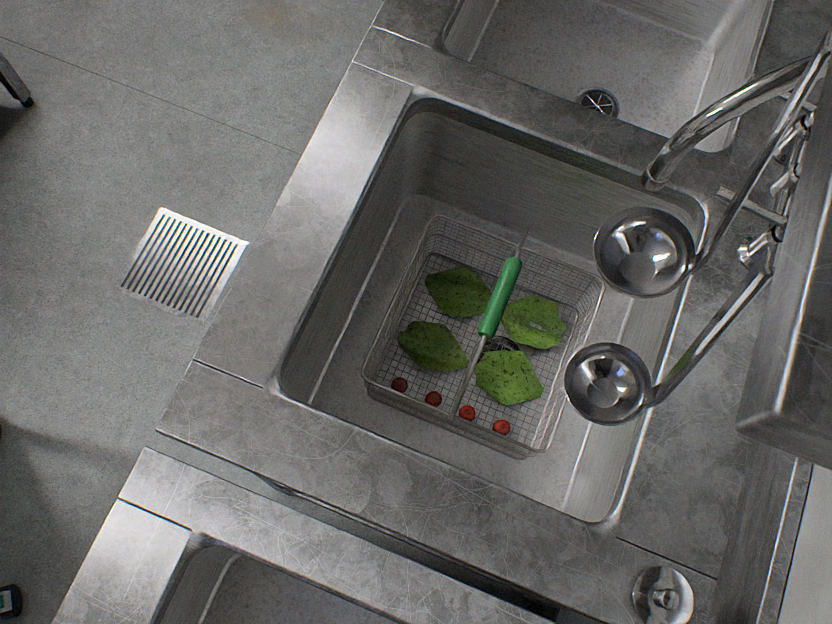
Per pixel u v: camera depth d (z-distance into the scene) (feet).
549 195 3.850
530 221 4.171
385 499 2.858
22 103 6.564
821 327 0.770
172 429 2.894
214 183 6.498
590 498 3.416
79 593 2.688
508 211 4.166
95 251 6.232
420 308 4.159
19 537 5.485
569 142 3.418
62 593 5.382
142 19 6.996
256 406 2.942
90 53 6.843
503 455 3.924
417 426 3.945
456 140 3.727
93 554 2.733
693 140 2.304
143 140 6.590
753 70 3.614
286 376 3.208
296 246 3.171
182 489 2.826
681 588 2.795
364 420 3.938
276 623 3.480
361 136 3.361
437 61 3.515
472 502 2.875
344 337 4.078
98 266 6.191
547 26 4.830
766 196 3.390
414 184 4.252
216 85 6.814
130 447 5.741
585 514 3.381
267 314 3.066
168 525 2.782
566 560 2.828
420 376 4.033
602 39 4.824
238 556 3.562
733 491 2.951
